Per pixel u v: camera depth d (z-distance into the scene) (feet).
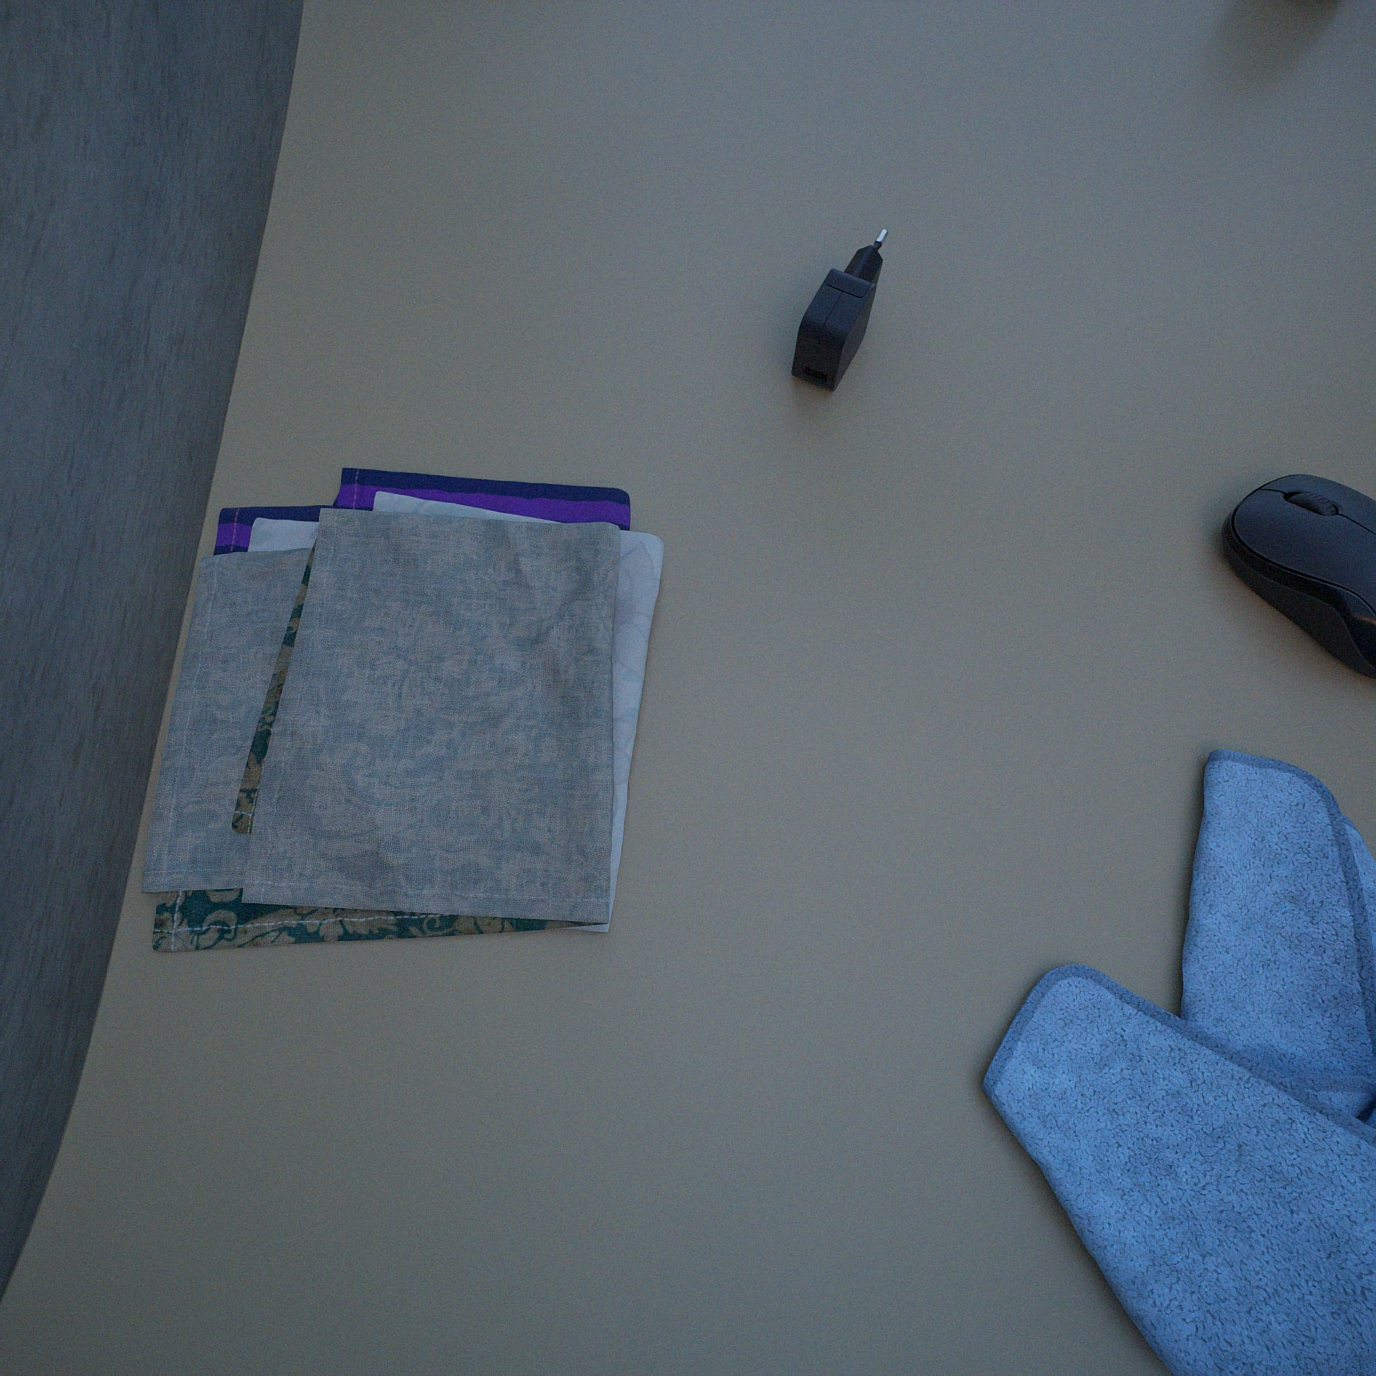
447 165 1.697
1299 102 1.752
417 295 1.583
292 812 1.211
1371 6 1.820
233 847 1.210
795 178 1.691
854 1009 1.159
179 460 1.793
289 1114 1.112
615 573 1.316
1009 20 1.848
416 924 1.188
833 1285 1.051
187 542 1.813
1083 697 1.317
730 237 1.637
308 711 1.256
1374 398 1.512
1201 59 1.800
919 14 1.856
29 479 1.373
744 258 1.619
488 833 1.202
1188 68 1.793
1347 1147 1.053
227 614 1.334
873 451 1.471
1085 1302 1.049
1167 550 1.407
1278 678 1.330
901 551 1.404
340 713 1.255
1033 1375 1.026
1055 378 1.526
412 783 1.221
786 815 1.250
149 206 1.730
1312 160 1.702
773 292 1.591
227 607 1.338
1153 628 1.358
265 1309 1.042
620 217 1.652
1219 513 1.432
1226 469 1.462
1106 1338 1.039
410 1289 1.047
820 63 1.804
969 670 1.331
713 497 1.438
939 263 1.617
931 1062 1.138
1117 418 1.497
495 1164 1.093
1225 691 1.322
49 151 1.482
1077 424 1.492
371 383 1.513
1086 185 1.688
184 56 1.909
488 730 1.248
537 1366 1.022
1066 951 1.188
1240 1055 1.096
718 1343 1.030
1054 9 1.857
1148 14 1.846
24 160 1.428
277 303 1.574
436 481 1.421
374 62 1.795
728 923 1.197
